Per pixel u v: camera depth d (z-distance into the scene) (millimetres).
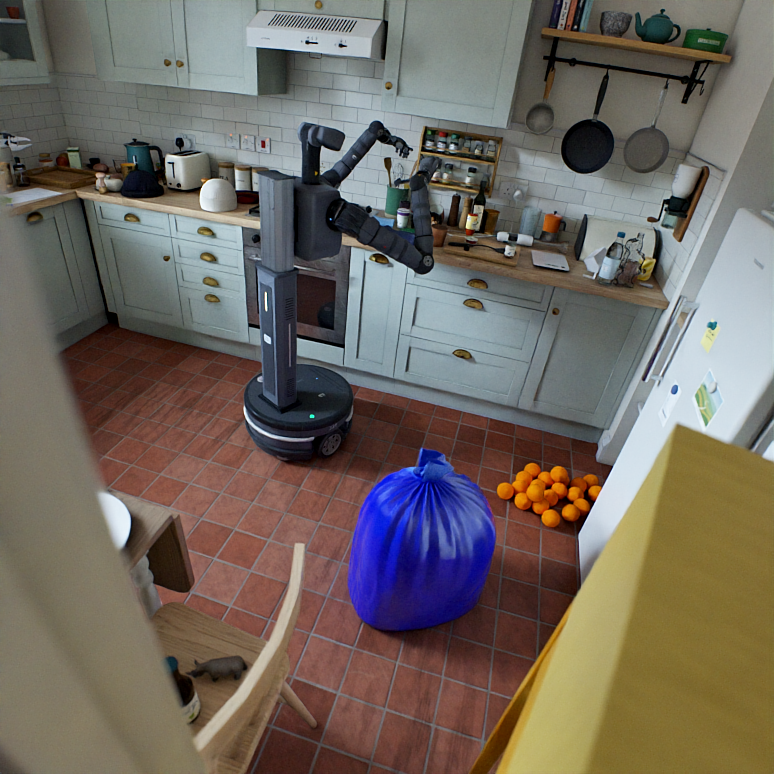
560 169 2465
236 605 1717
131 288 2934
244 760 966
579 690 372
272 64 2415
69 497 168
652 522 409
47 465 155
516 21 1930
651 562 373
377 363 2739
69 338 2950
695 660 309
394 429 2628
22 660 146
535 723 509
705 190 1939
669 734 270
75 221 2705
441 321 2498
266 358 2137
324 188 1799
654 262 2241
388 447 2505
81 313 2916
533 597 1864
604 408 2500
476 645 1684
